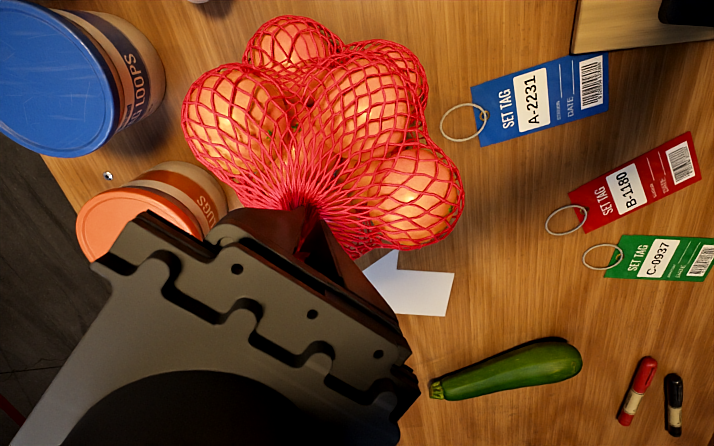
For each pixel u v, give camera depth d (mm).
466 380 512
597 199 402
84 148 287
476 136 371
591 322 490
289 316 88
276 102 229
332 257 130
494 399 572
